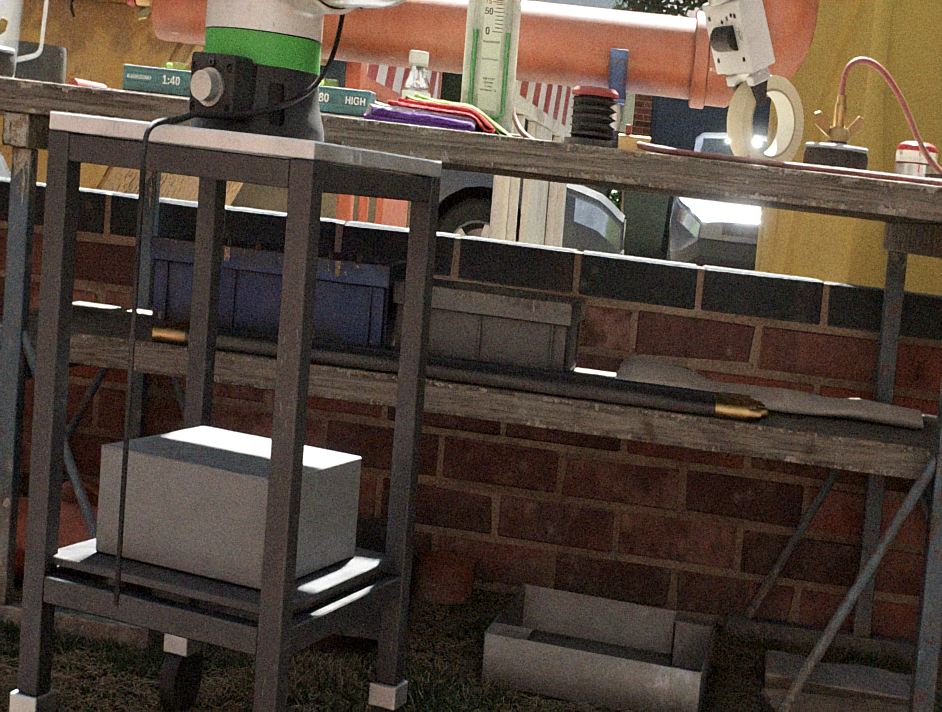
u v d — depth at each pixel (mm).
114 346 2309
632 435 2220
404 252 2829
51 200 1687
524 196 5091
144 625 1665
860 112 3164
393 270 2508
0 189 2919
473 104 2434
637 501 2805
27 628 1722
